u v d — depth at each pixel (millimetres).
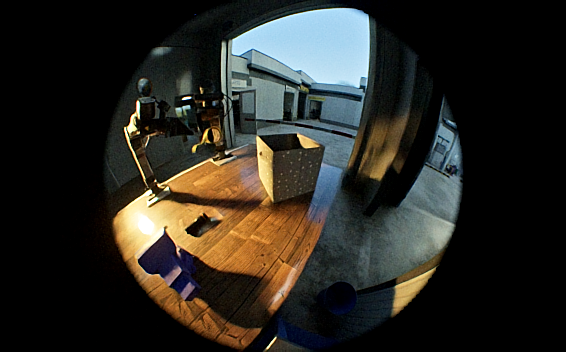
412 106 645
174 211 452
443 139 2911
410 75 553
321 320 495
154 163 2402
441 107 539
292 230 453
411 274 253
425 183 2341
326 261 1009
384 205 1677
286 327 392
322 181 759
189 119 5185
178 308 126
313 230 453
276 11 959
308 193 654
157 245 194
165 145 2604
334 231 1335
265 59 4256
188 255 282
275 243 400
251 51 3478
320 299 587
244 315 175
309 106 11258
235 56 3262
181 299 156
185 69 2087
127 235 231
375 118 1408
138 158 333
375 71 1036
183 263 240
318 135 5745
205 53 2274
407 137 820
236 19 1205
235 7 923
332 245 1170
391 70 877
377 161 1632
